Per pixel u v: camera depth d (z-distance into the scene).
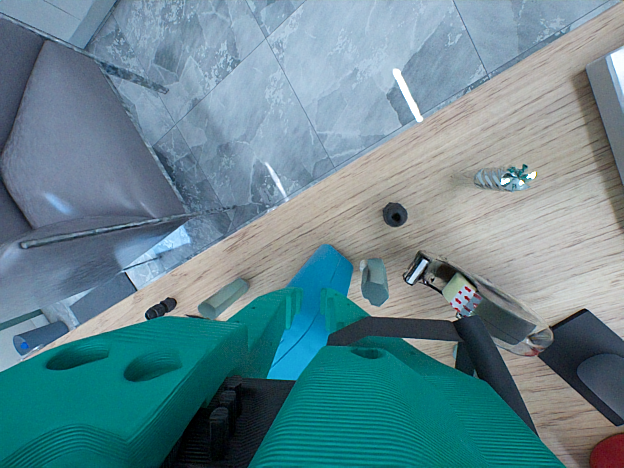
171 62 1.027
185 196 1.173
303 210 0.230
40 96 0.657
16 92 0.671
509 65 0.715
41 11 0.899
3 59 0.610
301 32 0.855
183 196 1.176
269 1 0.861
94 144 0.674
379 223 0.212
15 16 0.876
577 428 0.205
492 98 0.169
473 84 0.750
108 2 1.026
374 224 0.214
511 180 0.112
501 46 0.710
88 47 1.132
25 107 0.675
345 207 0.218
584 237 0.173
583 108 0.157
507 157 0.175
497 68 0.724
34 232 0.466
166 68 1.041
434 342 0.224
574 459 0.212
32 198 0.725
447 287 0.175
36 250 0.449
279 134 0.965
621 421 0.190
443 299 0.212
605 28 0.146
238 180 1.068
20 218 0.794
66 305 1.698
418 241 0.206
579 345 0.186
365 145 0.882
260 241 0.252
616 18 0.144
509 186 0.112
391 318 0.054
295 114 0.929
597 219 0.168
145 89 1.096
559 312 0.188
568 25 0.660
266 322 0.063
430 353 0.227
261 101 0.955
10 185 0.755
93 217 0.593
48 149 0.667
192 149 1.099
